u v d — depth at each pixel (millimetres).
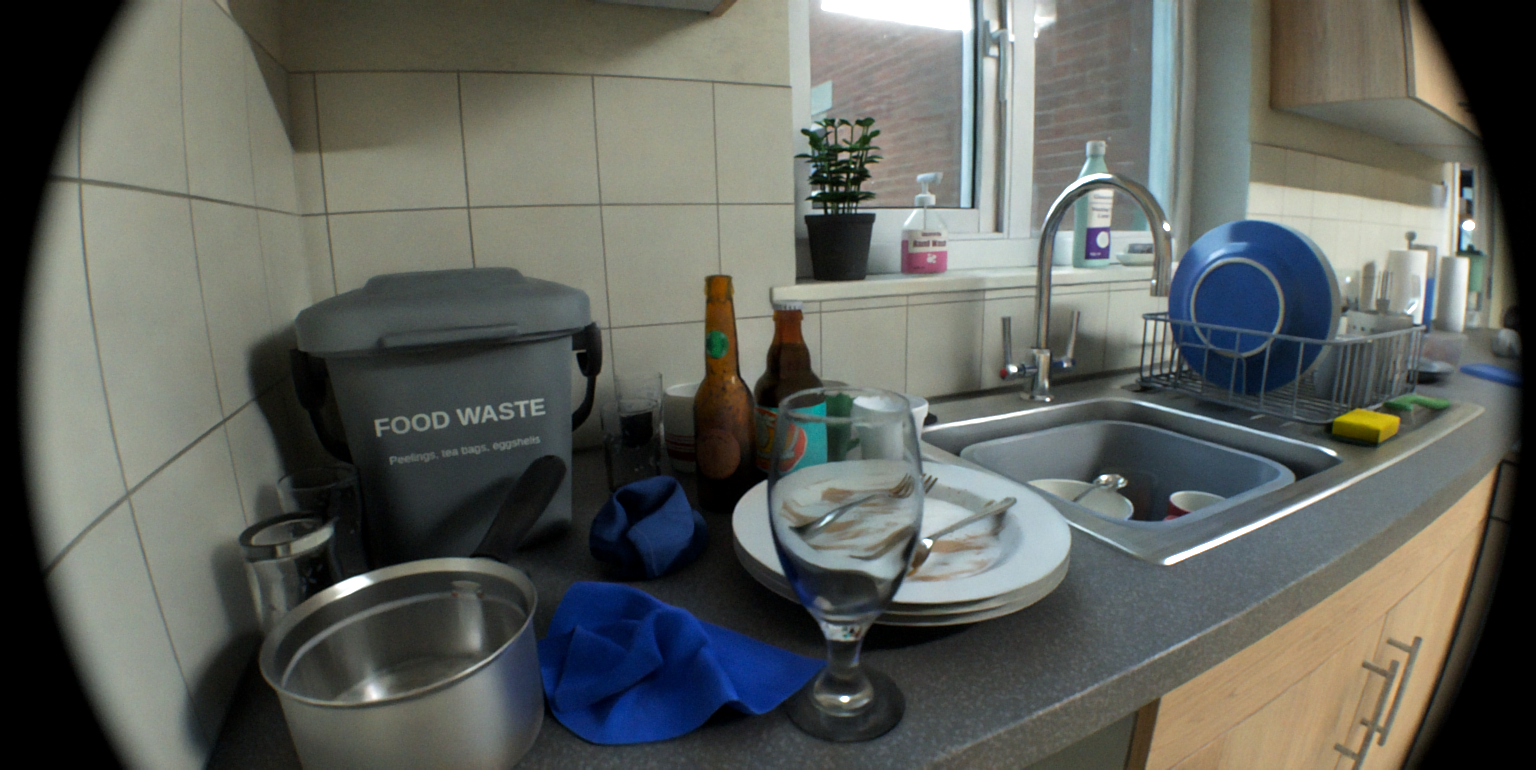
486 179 733
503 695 310
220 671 346
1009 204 1219
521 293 511
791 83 1021
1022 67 1172
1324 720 669
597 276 805
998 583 420
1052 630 427
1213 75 1340
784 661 405
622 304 824
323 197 667
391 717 271
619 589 452
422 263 722
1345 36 1124
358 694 364
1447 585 829
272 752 317
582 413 725
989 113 1185
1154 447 917
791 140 874
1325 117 1351
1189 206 1437
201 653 327
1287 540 526
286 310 584
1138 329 1234
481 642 403
